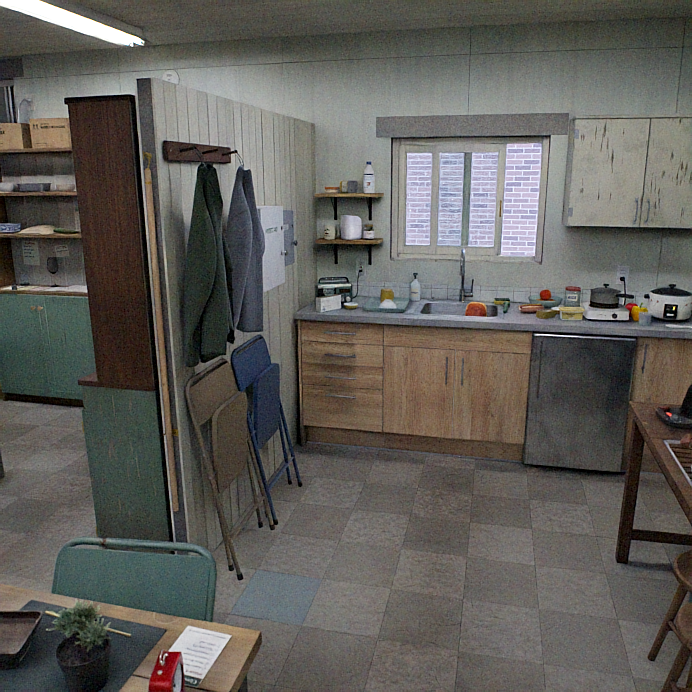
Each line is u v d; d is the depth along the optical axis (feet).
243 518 10.415
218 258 7.799
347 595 8.465
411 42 12.555
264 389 10.142
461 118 12.696
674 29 11.433
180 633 4.315
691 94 11.640
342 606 8.244
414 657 7.341
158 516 8.751
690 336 10.748
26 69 14.643
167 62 13.818
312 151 13.339
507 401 11.936
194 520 8.762
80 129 7.528
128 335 8.105
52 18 10.410
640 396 11.332
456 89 12.586
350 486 11.494
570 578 8.779
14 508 10.704
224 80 13.627
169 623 4.413
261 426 10.169
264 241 9.274
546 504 10.801
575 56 11.935
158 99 7.229
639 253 12.570
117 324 8.102
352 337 12.334
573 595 8.415
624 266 12.682
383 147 13.211
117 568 5.054
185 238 8.076
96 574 5.058
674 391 11.170
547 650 7.425
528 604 8.250
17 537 9.825
